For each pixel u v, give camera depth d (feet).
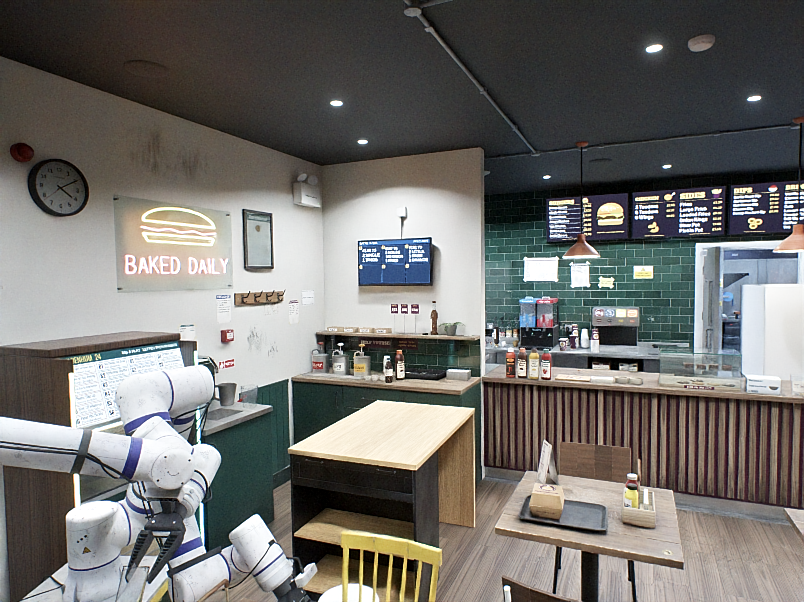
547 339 20.980
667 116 12.095
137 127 10.680
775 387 12.343
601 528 7.094
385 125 12.495
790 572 10.328
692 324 20.341
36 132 8.890
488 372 15.755
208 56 8.500
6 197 8.477
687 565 10.627
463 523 12.424
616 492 8.298
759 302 14.877
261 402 14.246
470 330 15.143
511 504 7.916
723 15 7.385
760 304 14.765
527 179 19.773
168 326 11.433
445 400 13.543
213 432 10.301
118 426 10.058
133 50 8.241
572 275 22.054
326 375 15.591
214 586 4.828
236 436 10.953
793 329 14.065
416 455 9.078
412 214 15.681
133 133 10.596
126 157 10.457
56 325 9.226
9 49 8.144
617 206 20.774
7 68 8.472
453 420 11.254
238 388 13.464
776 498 12.498
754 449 12.570
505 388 14.967
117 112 10.267
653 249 20.753
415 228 15.667
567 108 11.412
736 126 13.002
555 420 14.509
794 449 12.244
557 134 13.509
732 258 31.730
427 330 15.689
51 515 7.828
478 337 14.805
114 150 10.216
